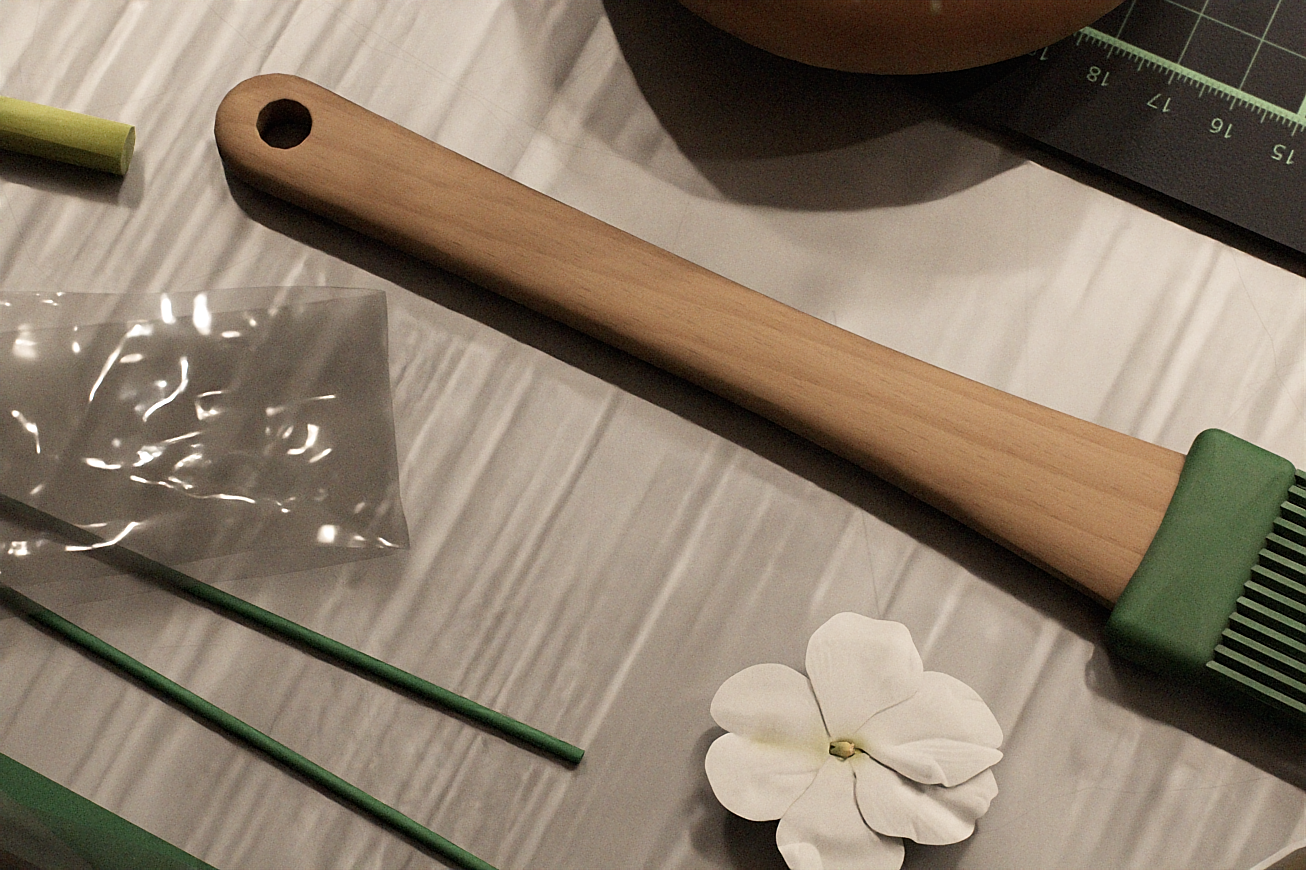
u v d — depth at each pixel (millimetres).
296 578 523
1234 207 542
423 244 533
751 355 526
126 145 541
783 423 527
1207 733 518
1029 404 525
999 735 510
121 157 538
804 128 549
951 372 528
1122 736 517
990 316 539
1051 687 519
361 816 511
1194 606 512
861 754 507
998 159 548
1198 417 534
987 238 543
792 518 527
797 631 522
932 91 548
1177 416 534
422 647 519
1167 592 513
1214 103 548
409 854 509
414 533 525
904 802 504
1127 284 541
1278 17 553
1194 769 516
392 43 552
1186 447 533
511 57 552
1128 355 537
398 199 534
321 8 554
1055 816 513
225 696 516
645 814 512
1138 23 552
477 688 518
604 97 550
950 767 506
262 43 552
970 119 549
